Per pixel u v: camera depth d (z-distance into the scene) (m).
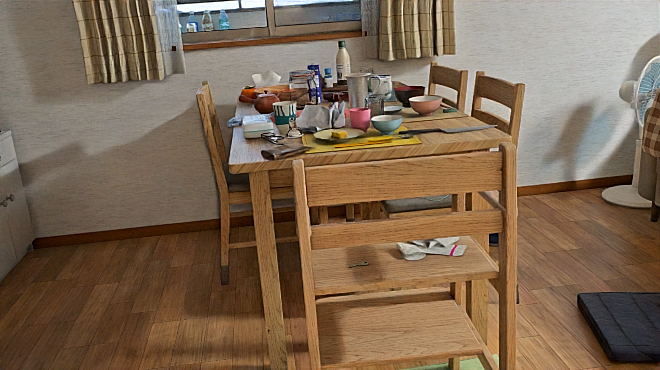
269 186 1.733
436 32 2.960
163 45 2.857
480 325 1.959
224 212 2.476
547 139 3.328
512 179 1.213
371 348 1.515
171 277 2.678
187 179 3.133
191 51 2.953
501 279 1.298
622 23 3.193
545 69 3.211
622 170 3.443
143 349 2.116
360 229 1.235
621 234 2.793
